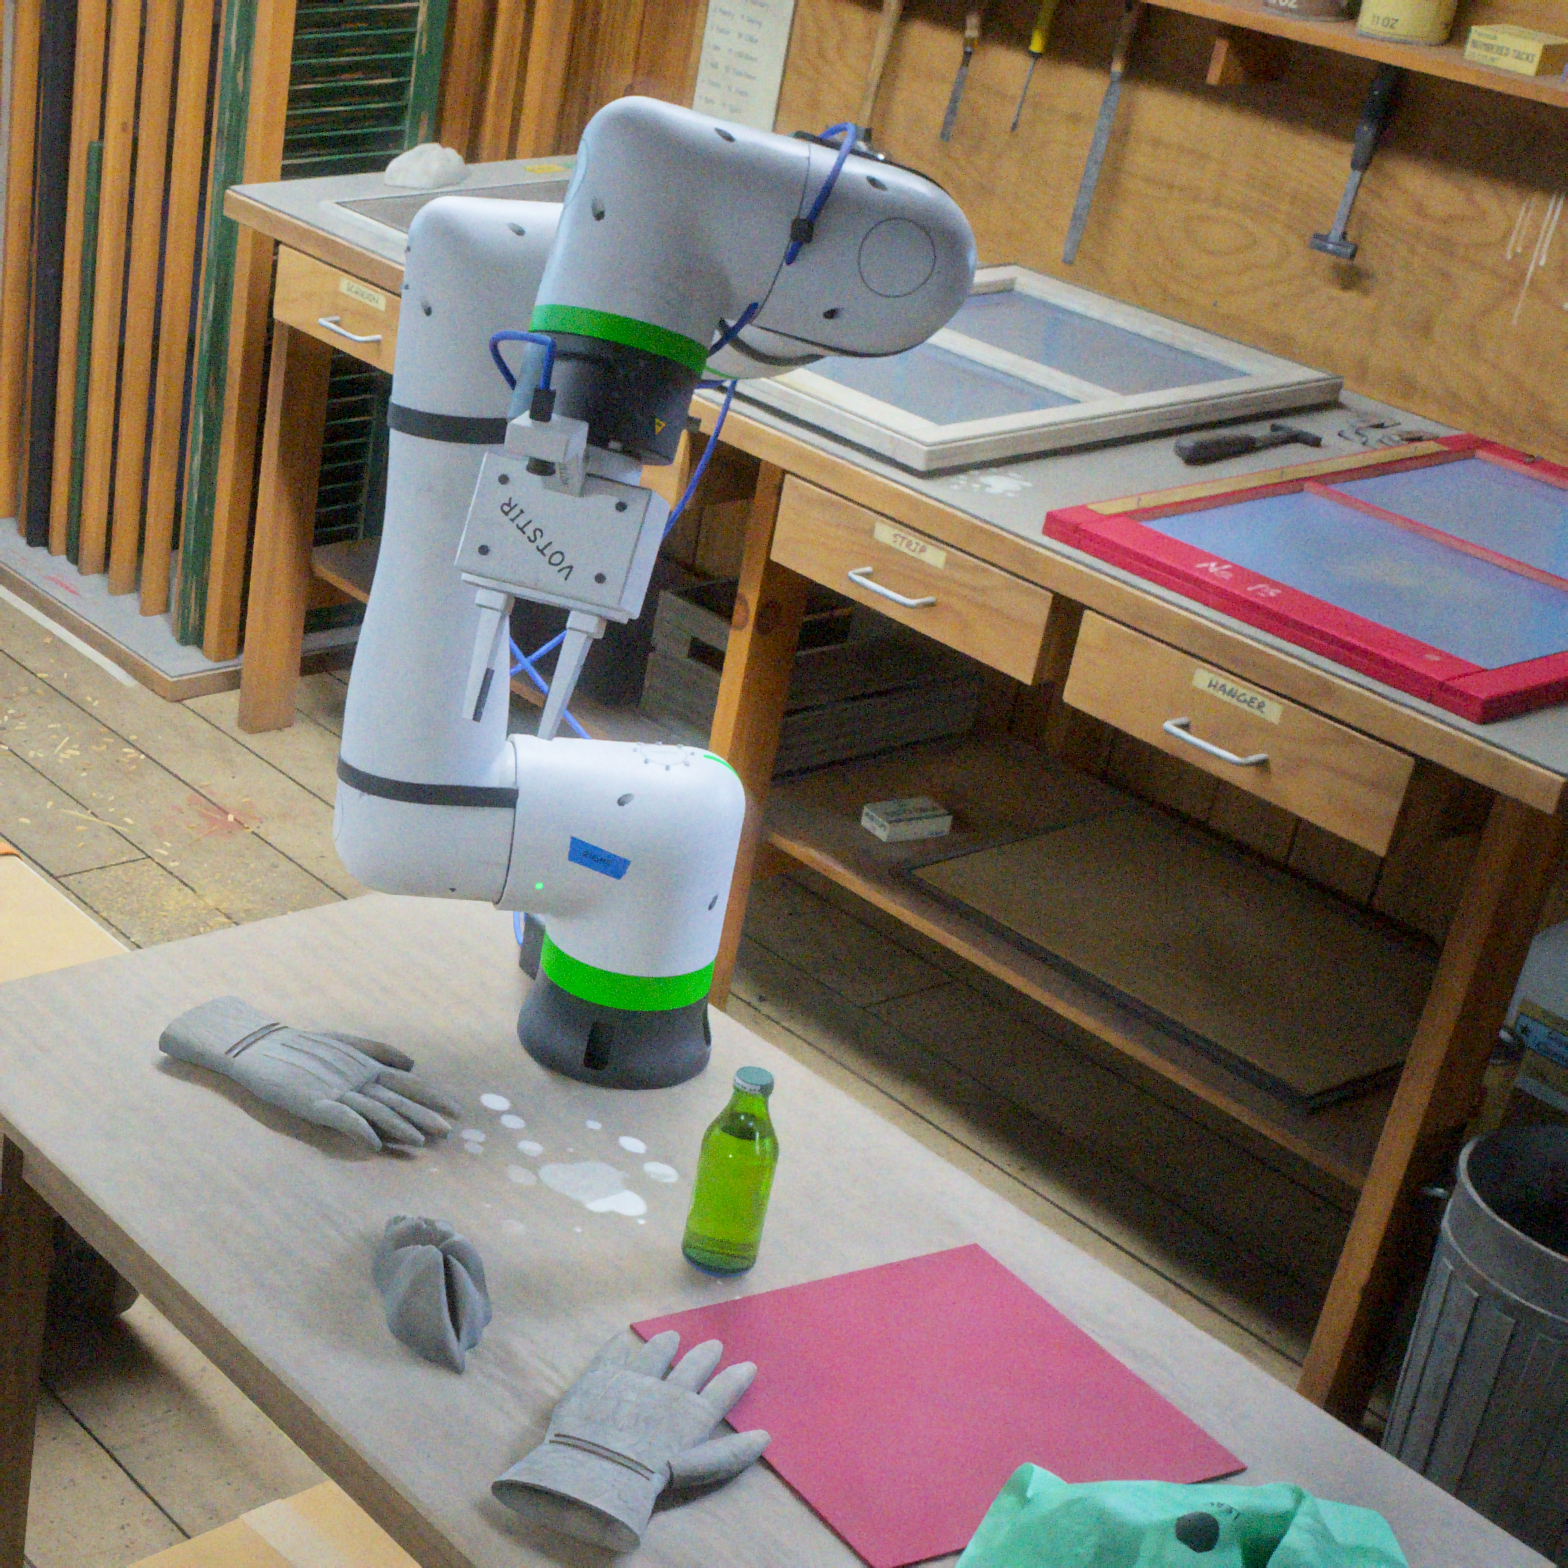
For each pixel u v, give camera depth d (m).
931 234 1.613
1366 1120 3.272
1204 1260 3.514
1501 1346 2.861
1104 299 3.882
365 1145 2.155
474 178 4.429
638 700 4.195
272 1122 2.197
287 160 4.498
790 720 3.905
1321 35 3.476
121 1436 3.089
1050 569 3.135
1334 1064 3.349
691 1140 2.212
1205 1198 3.639
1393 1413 3.057
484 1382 1.927
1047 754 4.118
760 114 4.474
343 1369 1.930
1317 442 3.497
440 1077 2.271
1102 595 3.083
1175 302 3.911
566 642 1.678
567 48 4.959
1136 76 3.885
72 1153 2.142
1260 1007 3.460
